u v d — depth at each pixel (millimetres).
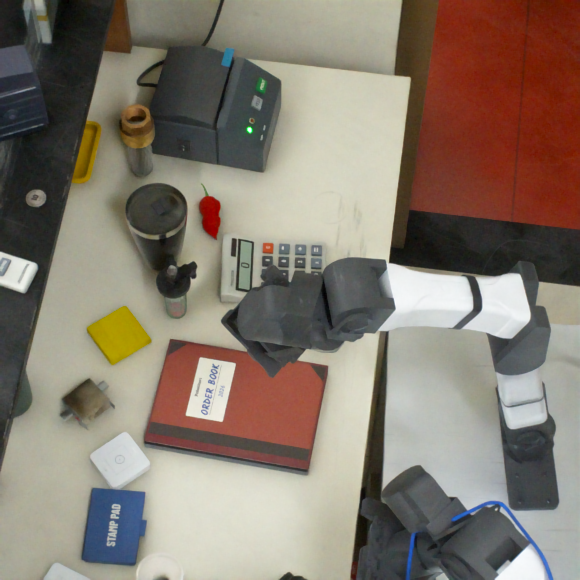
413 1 2571
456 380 2290
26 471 2190
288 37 2633
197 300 2328
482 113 3436
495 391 2282
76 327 2303
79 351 2284
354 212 2408
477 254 3258
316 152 2462
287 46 2655
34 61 2244
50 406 2240
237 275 2319
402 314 1754
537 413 2072
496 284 1818
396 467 2221
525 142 3399
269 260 2339
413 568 1776
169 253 2279
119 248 2371
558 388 2286
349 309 1724
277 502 2172
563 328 2335
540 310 1820
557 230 3289
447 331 2330
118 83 2524
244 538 2145
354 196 2422
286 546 2140
